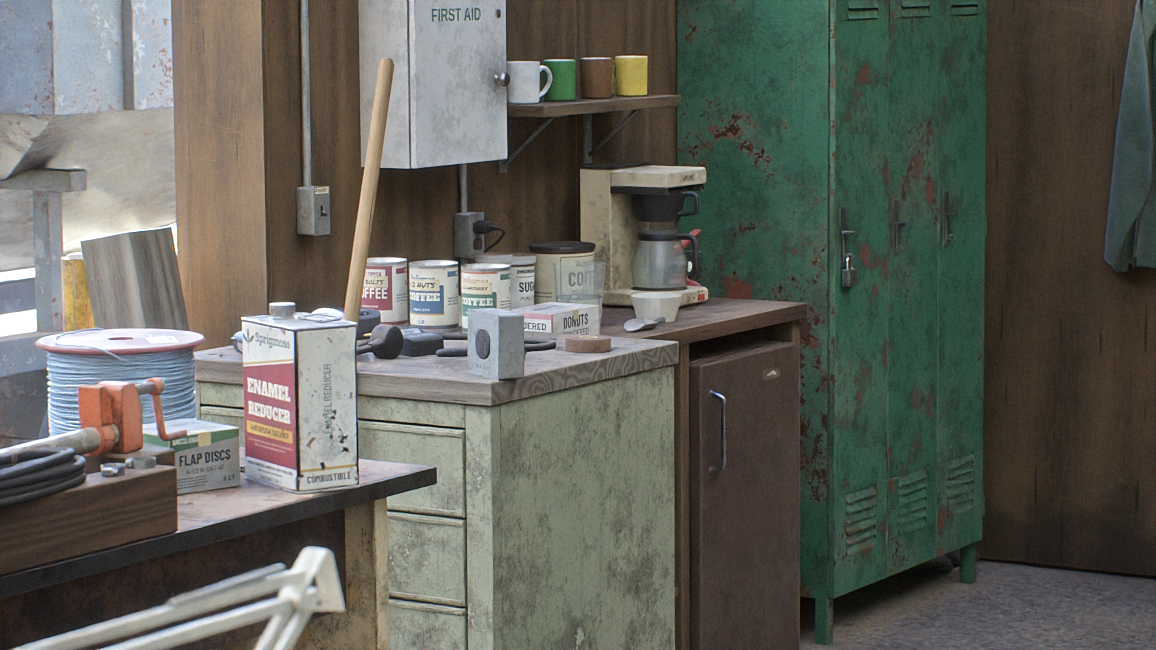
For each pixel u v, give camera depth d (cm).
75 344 450.2
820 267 745.3
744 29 749.8
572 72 693.8
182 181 632.4
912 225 779.9
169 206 968.1
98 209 930.3
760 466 699.1
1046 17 832.6
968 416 817.2
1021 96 839.2
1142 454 831.0
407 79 639.5
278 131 623.1
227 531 405.5
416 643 547.1
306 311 634.9
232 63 621.6
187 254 633.7
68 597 393.9
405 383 541.4
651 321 665.1
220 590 234.5
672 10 759.1
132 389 407.1
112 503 385.1
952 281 803.3
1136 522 834.1
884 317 768.9
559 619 556.9
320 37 633.6
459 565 539.9
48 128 785.7
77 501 379.3
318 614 441.4
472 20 655.7
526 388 541.1
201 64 626.1
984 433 856.4
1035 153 838.7
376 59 643.4
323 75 635.3
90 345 453.9
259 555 428.5
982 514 828.7
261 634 429.9
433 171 672.3
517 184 702.2
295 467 424.0
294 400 422.7
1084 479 841.2
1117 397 833.2
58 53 771.6
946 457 806.4
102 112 788.3
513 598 542.9
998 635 765.5
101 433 402.4
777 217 750.4
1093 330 834.9
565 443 555.1
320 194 628.5
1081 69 828.6
